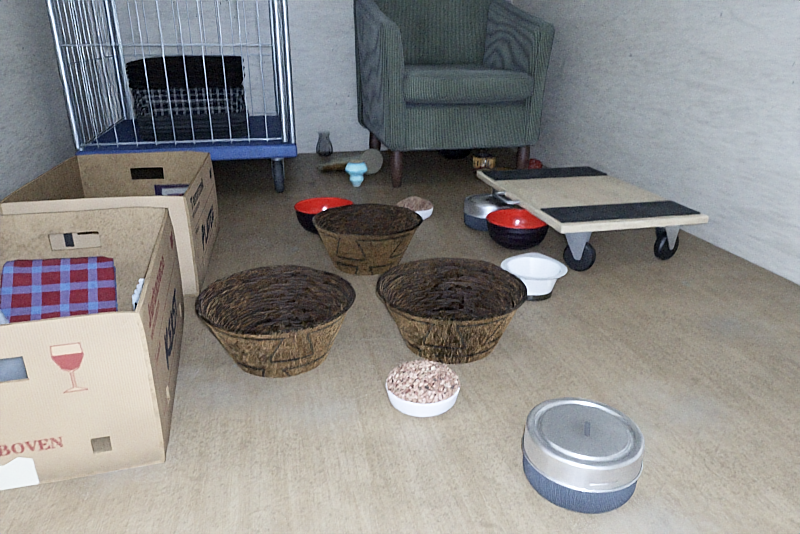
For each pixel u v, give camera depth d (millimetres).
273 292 1185
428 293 1230
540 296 1341
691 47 1731
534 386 1026
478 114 2248
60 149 2067
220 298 1112
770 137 1486
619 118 2108
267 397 993
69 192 1607
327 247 1489
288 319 1192
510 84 2187
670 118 1845
